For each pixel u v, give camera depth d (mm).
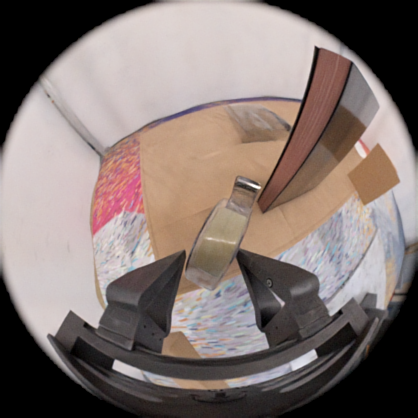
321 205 176
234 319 139
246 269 89
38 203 77
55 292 64
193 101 334
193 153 251
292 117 280
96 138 276
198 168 235
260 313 57
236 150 240
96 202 254
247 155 232
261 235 178
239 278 162
